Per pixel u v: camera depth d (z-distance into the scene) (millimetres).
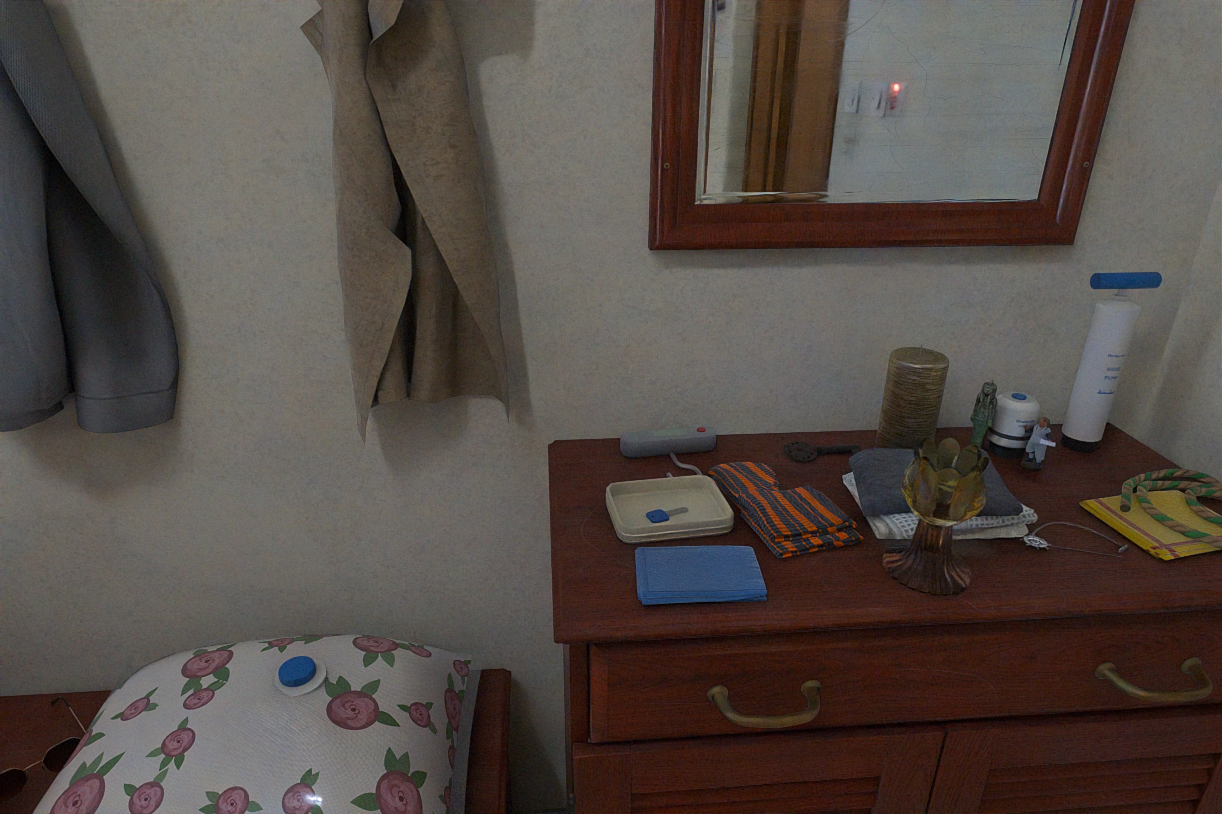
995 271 1042
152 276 907
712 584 761
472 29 869
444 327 964
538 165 935
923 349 983
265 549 1121
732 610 737
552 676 1265
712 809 852
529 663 1250
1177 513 888
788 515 852
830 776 838
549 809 1391
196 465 1058
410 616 1192
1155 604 760
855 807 866
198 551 1113
